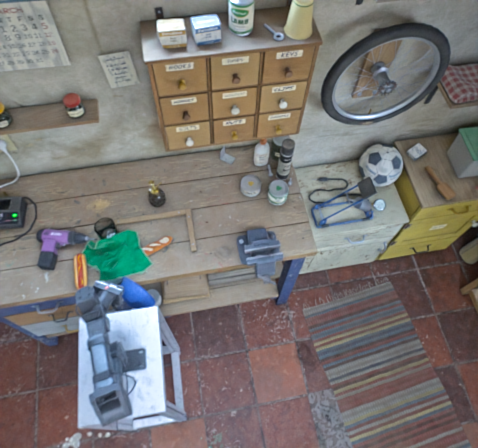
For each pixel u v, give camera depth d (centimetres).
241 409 230.3
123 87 157.5
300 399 233.2
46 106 155.8
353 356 244.0
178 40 127.0
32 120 152.7
